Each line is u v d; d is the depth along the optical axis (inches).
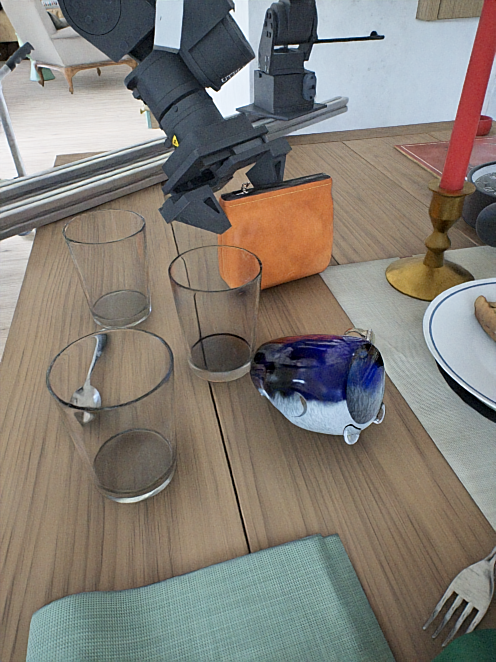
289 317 19.48
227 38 17.15
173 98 18.14
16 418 15.42
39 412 15.60
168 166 18.88
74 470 13.79
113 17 16.76
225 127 18.48
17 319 19.74
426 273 20.63
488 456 13.85
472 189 18.68
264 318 19.46
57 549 11.95
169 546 11.94
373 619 10.49
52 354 17.91
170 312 19.91
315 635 10.18
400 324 18.88
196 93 18.29
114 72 229.60
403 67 68.80
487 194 23.27
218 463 13.86
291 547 11.72
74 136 146.42
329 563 11.37
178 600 10.80
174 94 18.11
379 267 22.39
